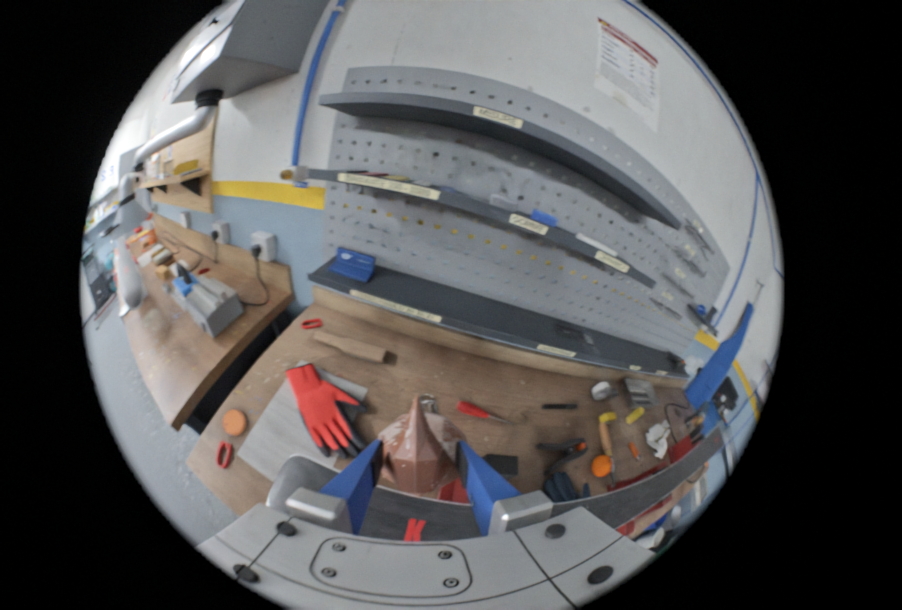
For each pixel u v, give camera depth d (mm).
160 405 149
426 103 238
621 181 228
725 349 349
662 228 329
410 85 316
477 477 72
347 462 299
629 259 397
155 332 267
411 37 255
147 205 609
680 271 355
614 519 101
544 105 290
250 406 310
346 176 311
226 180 493
